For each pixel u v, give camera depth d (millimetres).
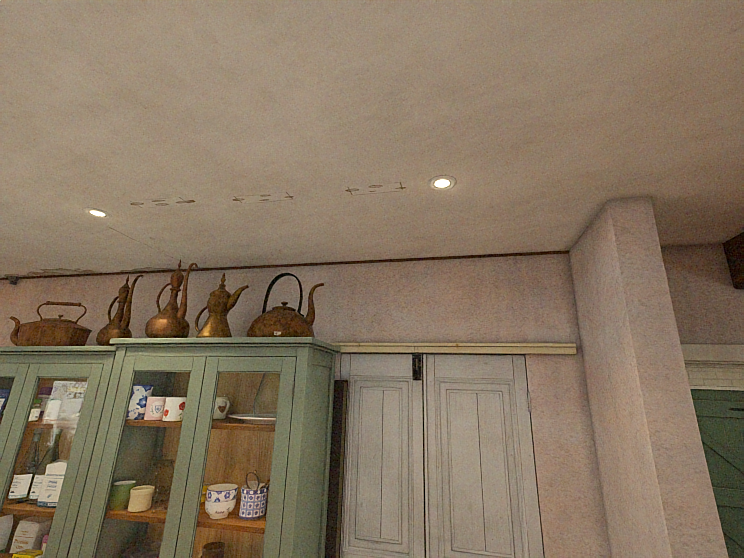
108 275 2311
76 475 1563
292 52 759
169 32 728
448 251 1796
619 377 1256
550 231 1548
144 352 1645
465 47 738
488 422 1636
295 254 1895
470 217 1442
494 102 873
